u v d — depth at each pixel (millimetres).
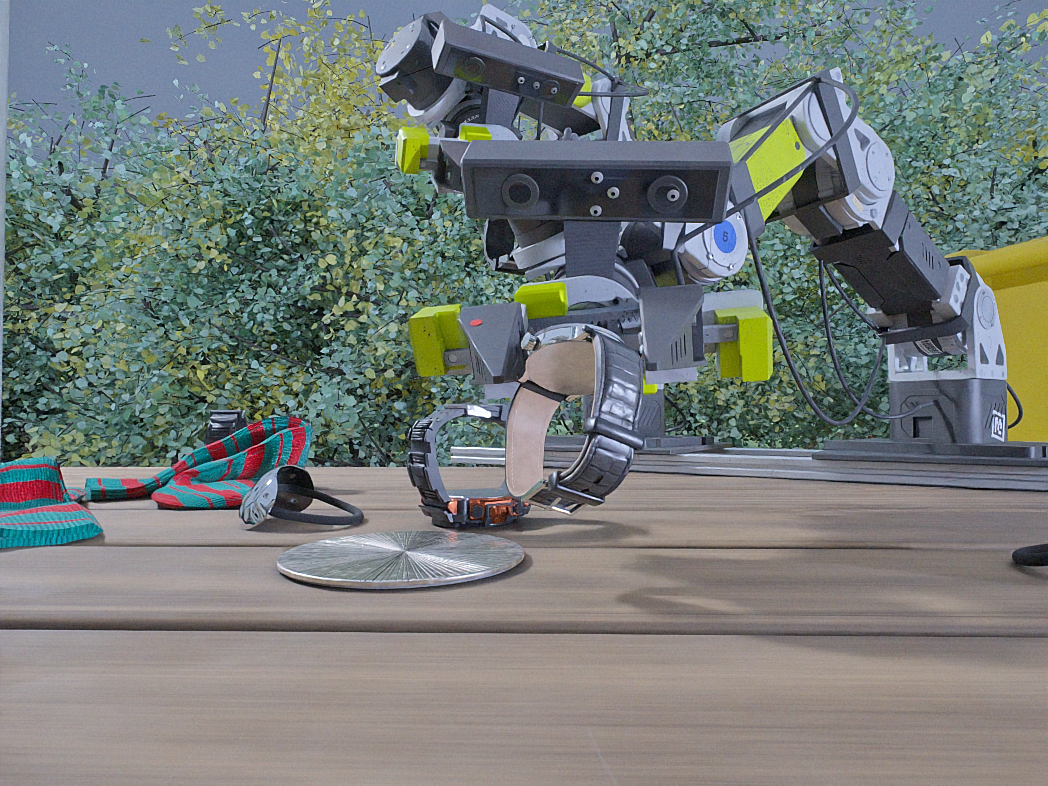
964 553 296
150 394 6629
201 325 6720
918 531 352
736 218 416
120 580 251
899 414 607
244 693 149
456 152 516
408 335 7295
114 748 124
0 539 313
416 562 263
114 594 232
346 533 351
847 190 489
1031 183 5345
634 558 288
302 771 116
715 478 651
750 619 205
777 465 645
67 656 172
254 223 7553
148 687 152
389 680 156
